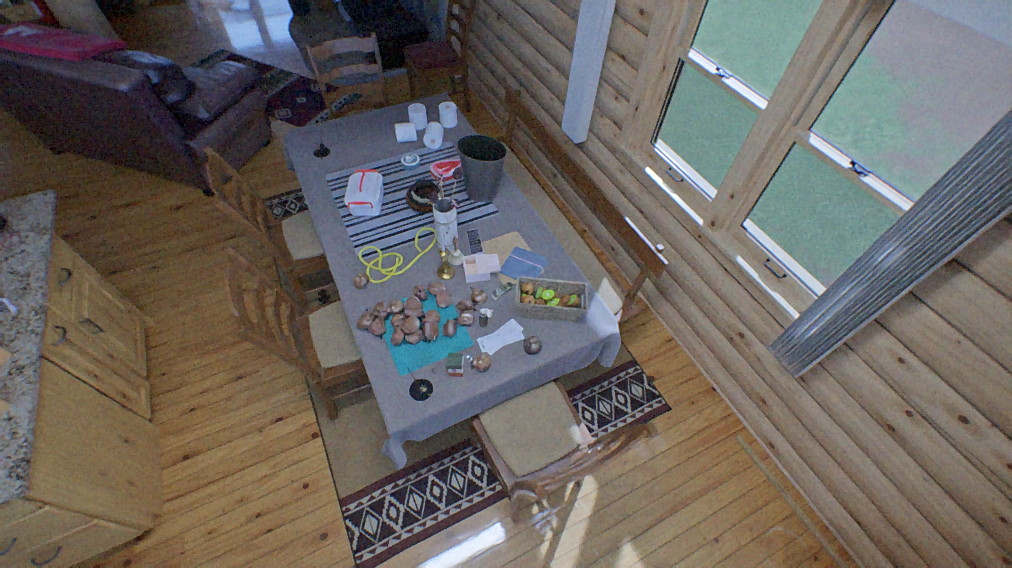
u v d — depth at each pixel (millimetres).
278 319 2064
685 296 2689
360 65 3110
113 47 2971
